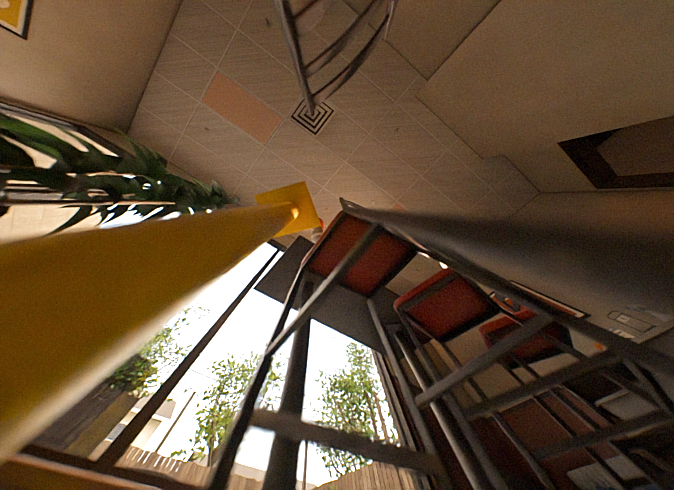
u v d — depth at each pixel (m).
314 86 2.078
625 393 0.944
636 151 1.908
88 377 0.086
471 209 2.596
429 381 0.801
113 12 1.515
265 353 0.268
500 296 1.055
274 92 2.103
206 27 1.889
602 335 0.197
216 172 2.438
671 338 0.927
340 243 0.585
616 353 0.268
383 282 0.618
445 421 0.657
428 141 2.278
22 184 0.861
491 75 1.434
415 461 0.232
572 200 2.097
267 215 0.402
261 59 1.988
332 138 2.280
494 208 2.588
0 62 1.263
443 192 2.511
